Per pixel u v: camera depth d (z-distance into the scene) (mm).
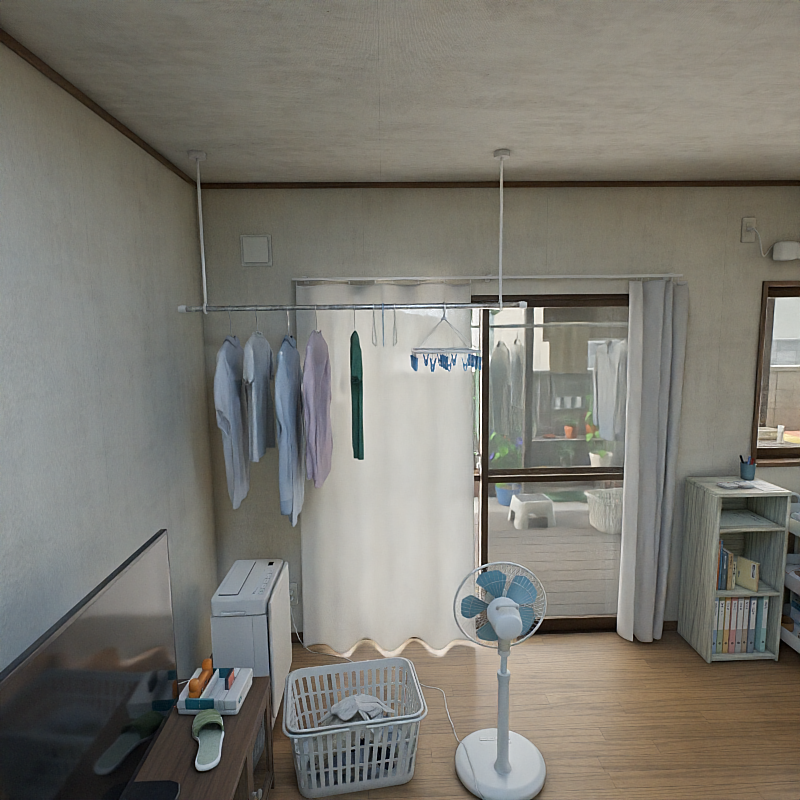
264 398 2301
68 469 1530
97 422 1688
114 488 1787
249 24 1272
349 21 1265
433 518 2740
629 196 2695
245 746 1624
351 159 2286
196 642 2525
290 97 1672
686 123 1929
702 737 2217
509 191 2672
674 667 2674
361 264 2692
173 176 2343
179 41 1342
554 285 2738
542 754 2139
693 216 2718
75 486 1563
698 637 2782
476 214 2680
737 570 2754
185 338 2452
